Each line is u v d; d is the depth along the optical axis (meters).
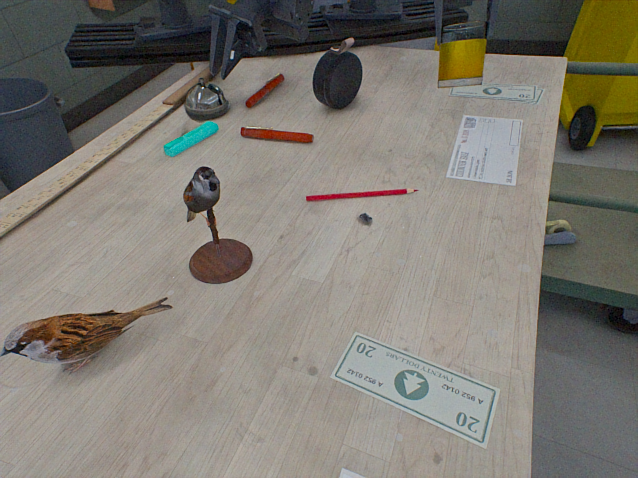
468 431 0.465
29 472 0.461
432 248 0.653
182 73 3.416
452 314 0.568
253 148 0.868
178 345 0.551
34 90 2.280
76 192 0.782
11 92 2.288
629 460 1.371
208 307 0.591
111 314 0.552
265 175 0.802
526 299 0.581
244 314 0.580
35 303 0.610
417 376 0.508
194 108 0.942
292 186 0.775
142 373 0.527
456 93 0.984
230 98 1.019
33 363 0.546
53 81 2.691
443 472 0.439
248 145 0.876
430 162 0.809
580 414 1.460
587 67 1.415
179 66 3.504
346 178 0.786
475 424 0.470
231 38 0.923
